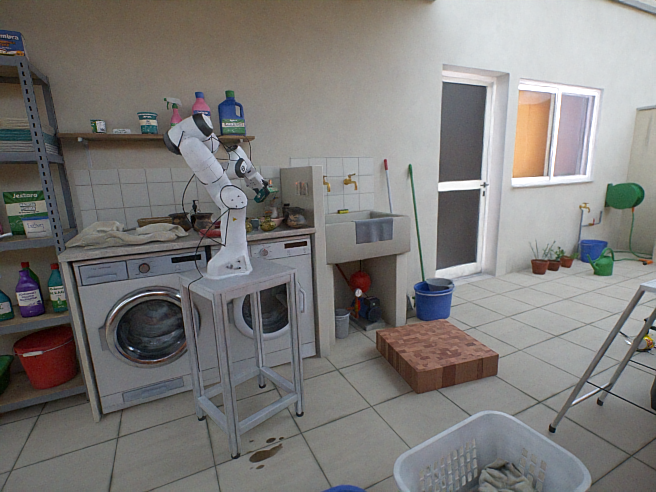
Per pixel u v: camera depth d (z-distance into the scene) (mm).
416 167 3160
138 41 2076
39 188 1992
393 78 2891
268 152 2538
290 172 2400
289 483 1391
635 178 4713
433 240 3410
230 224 1507
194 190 2354
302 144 2642
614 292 3325
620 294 3270
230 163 1815
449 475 1402
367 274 2842
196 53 2222
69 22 1922
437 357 2026
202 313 1950
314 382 2057
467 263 3973
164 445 1611
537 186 3972
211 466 1485
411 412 1774
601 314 2850
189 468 1479
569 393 1880
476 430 1339
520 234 3990
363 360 2278
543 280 3742
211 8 2214
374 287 2952
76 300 1669
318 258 2182
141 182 2207
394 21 2802
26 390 1905
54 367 1905
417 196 3224
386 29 2783
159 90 2168
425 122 3115
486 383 1991
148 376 1881
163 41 2131
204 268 1678
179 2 2132
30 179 1967
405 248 2563
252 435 1654
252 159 2496
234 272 1539
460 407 1799
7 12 1807
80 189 2073
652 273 3853
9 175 1924
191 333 1661
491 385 1972
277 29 2414
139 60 2095
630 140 4669
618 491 1310
